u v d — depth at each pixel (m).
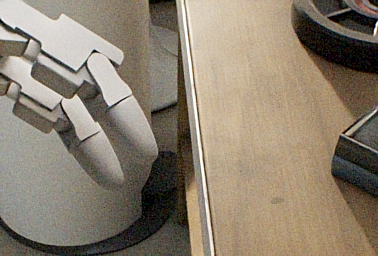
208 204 0.493
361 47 0.566
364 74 0.577
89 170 0.450
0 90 0.447
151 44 2.141
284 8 0.642
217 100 0.563
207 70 0.588
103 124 0.398
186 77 0.625
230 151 0.525
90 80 0.390
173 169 1.743
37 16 0.385
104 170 0.444
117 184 0.448
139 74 1.492
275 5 0.646
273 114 0.550
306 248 0.464
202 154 0.526
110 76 0.389
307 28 0.592
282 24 0.626
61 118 0.443
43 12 1.297
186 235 1.714
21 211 1.647
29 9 0.385
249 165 0.515
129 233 1.706
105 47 0.392
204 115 0.552
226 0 0.654
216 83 0.577
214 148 0.528
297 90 0.567
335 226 0.475
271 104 0.558
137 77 1.489
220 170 0.513
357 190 0.495
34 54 0.405
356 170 0.488
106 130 0.400
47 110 0.440
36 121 0.447
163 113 2.006
